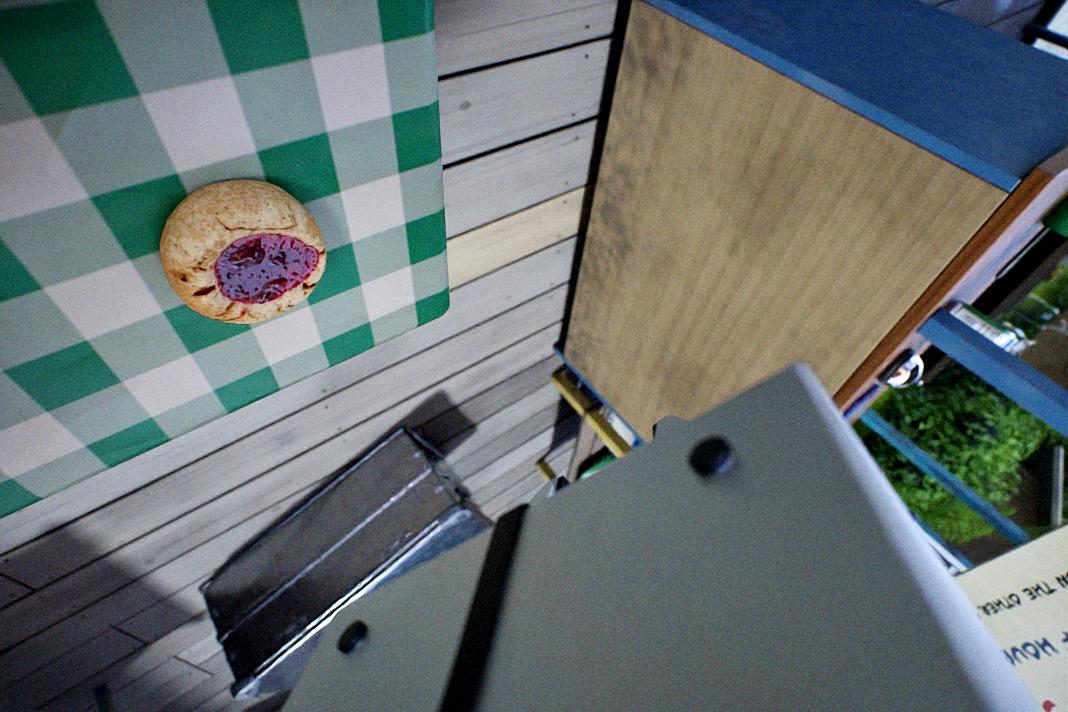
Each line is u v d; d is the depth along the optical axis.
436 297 0.295
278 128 0.188
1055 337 3.230
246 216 0.186
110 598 1.484
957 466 11.739
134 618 1.609
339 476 1.746
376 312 0.276
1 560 1.181
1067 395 0.832
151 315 0.206
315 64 0.181
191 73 0.162
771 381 0.081
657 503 0.077
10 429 0.202
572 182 1.476
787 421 0.072
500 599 0.084
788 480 0.064
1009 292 2.897
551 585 0.078
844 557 0.052
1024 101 0.884
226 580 1.688
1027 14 2.675
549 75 1.193
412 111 0.213
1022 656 1.094
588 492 0.091
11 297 0.174
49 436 0.214
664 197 1.268
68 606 1.404
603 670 0.060
